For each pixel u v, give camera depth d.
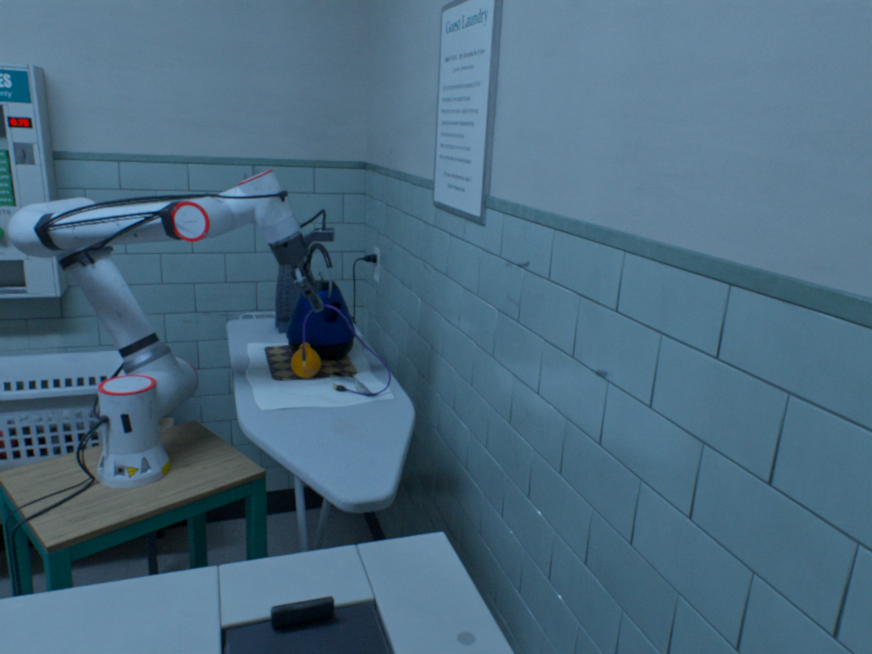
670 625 0.877
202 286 2.329
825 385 0.639
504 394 1.337
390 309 2.149
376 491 1.146
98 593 0.566
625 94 0.923
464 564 1.602
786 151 0.675
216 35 2.135
